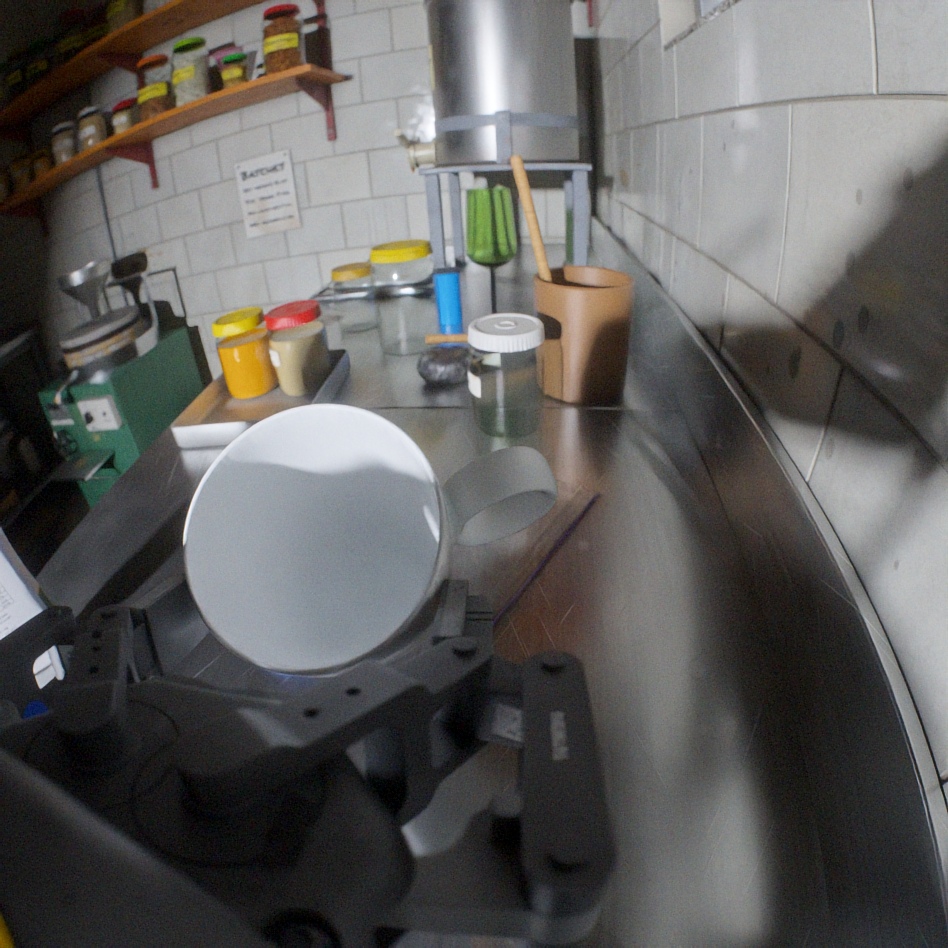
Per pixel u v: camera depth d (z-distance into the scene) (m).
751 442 0.332
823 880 0.149
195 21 0.887
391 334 0.765
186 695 0.080
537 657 0.100
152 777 0.057
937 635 0.137
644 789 0.216
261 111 1.143
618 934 0.155
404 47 1.023
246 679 0.284
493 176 1.244
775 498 0.291
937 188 0.117
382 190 1.292
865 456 0.205
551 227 1.316
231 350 0.561
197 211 1.342
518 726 0.095
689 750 0.230
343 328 0.813
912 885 0.090
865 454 0.205
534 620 0.316
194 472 0.483
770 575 0.292
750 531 0.331
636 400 0.546
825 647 0.212
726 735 0.233
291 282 1.485
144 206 1.325
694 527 0.374
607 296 0.466
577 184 0.765
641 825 0.200
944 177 0.111
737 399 0.358
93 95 1.041
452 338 0.609
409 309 0.869
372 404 0.573
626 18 0.568
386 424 0.149
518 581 0.345
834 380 0.233
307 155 1.233
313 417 0.158
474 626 0.124
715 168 0.373
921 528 0.157
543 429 0.505
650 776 0.222
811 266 0.243
